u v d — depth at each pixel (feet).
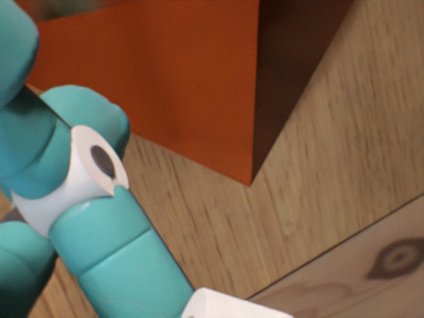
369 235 1.933
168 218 1.215
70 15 0.938
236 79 1.032
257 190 1.263
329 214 1.331
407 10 1.277
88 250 0.506
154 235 0.521
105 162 0.523
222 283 1.287
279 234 1.303
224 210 1.250
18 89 0.483
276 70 1.064
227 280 1.289
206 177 1.221
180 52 0.993
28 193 0.506
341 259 1.921
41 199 0.511
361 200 1.349
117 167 0.534
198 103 1.046
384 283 1.996
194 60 1.003
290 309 1.903
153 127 1.059
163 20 0.961
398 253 1.986
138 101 1.029
